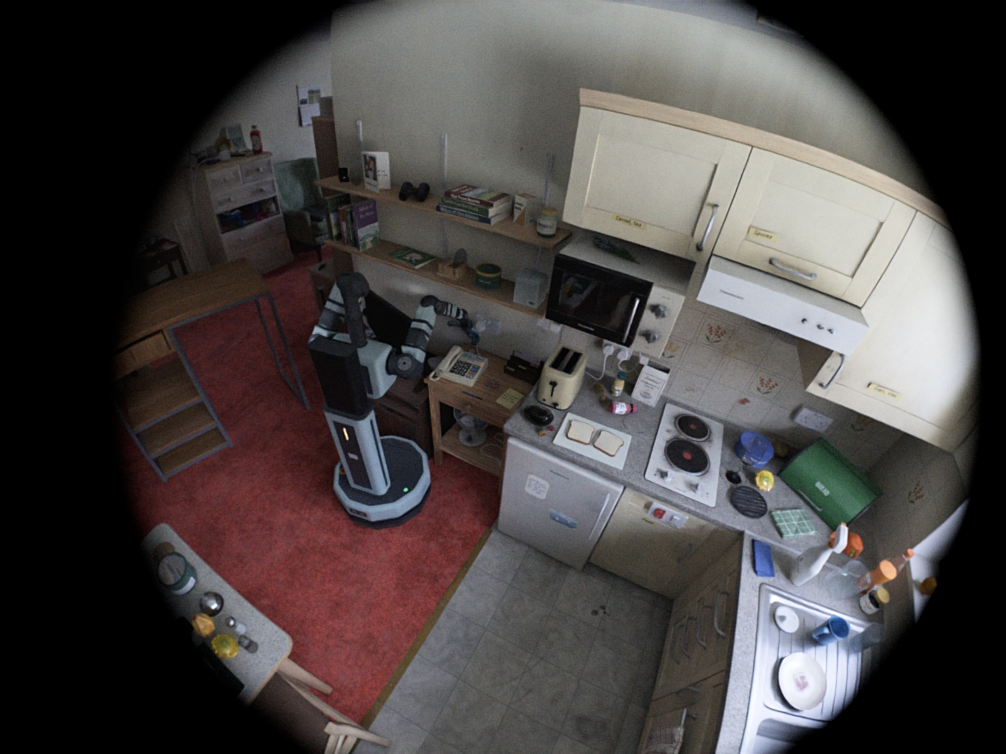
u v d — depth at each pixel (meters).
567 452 1.539
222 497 2.022
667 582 1.798
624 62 1.184
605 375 1.960
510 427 1.597
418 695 1.510
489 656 1.678
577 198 1.223
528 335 2.043
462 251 1.807
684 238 1.160
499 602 1.874
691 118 0.952
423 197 1.647
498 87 1.390
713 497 1.461
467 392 1.923
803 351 1.407
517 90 1.372
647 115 1.001
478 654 1.678
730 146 0.966
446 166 1.672
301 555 1.879
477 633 1.748
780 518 1.409
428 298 1.654
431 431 2.339
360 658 1.580
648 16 1.068
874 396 1.174
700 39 1.054
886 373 1.117
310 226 4.026
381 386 1.596
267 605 1.660
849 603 1.178
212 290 1.884
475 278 1.856
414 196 1.716
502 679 1.612
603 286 1.298
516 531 2.047
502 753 1.389
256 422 2.467
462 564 1.994
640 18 1.081
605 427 1.664
